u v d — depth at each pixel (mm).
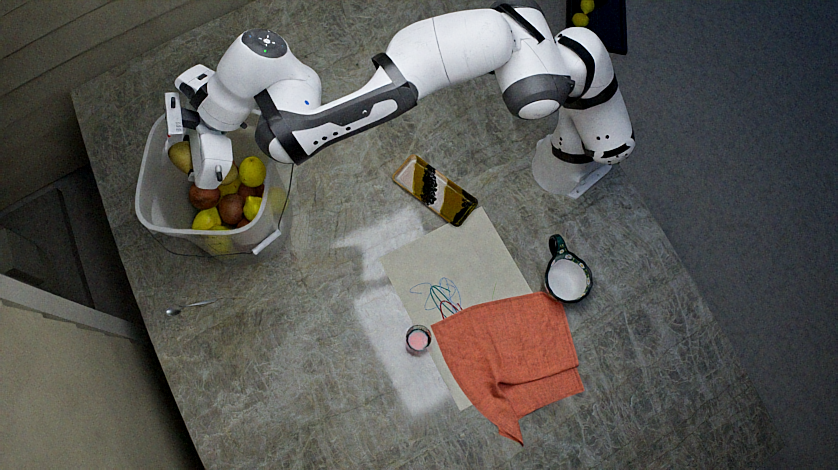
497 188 1475
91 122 1521
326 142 865
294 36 1611
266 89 871
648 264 1418
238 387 1311
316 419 1293
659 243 1436
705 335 1363
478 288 1394
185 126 926
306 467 1259
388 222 1442
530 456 1274
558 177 1408
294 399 1306
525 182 1481
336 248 1419
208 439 1272
